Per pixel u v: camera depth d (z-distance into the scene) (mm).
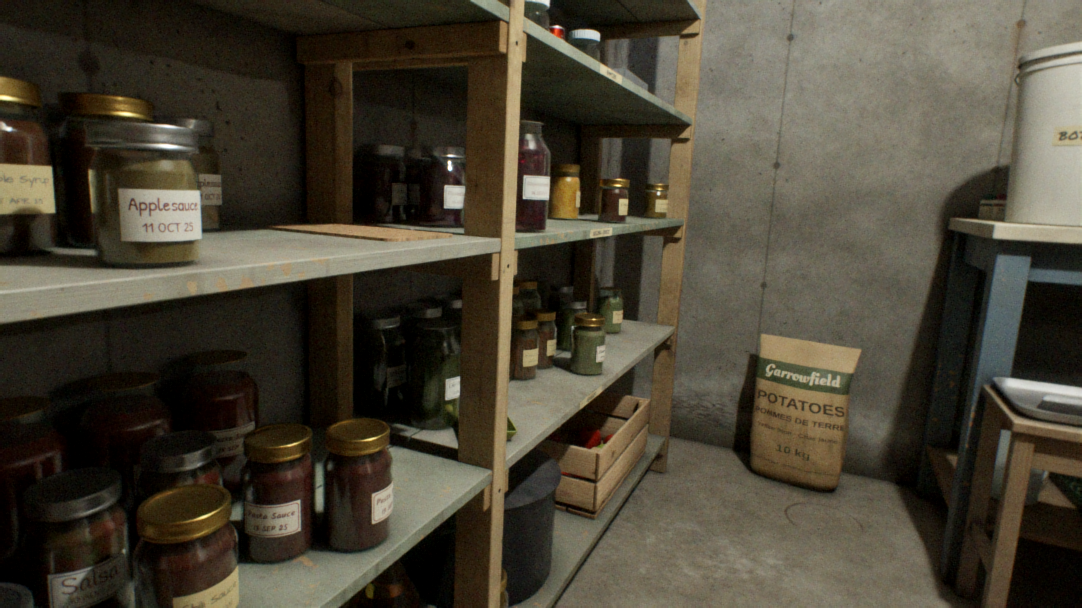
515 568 1170
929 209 1950
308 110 982
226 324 910
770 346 2100
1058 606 1479
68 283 377
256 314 957
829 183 2058
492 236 870
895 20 1926
